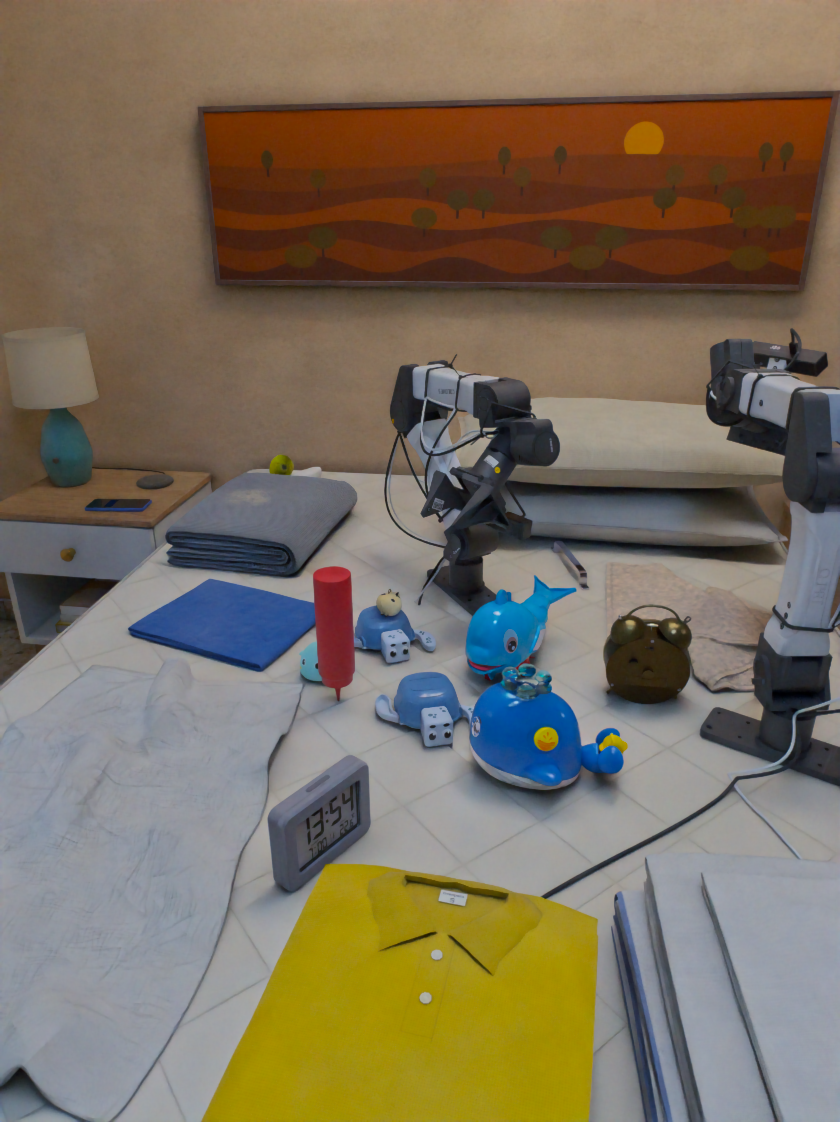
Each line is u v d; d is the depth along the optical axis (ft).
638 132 5.830
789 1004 1.955
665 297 6.329
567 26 5.718
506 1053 1.925
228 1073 1.898
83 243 6.900
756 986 2.001
